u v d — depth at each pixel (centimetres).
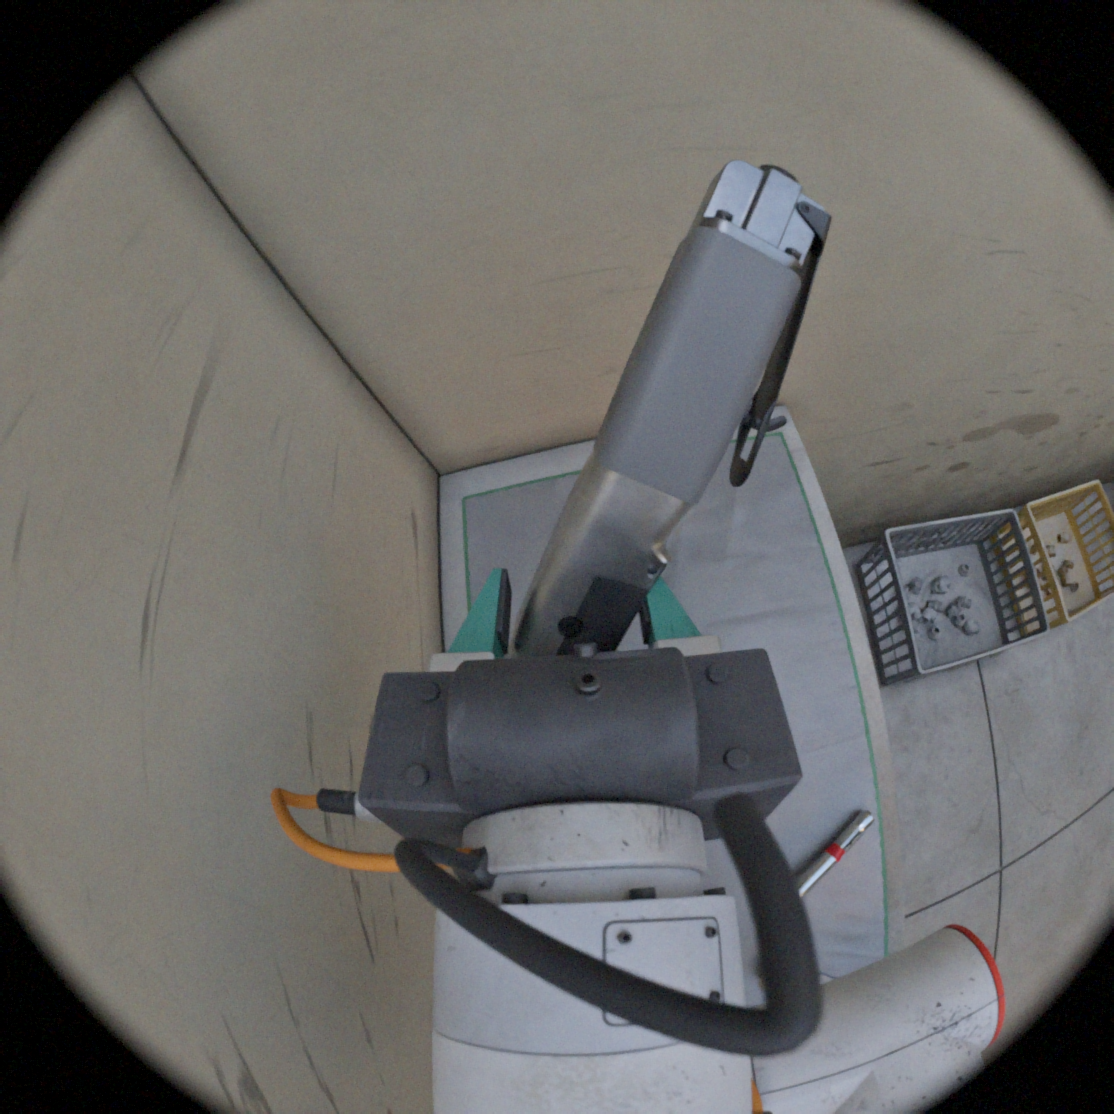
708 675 13.0
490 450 56.0
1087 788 64.2
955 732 84.0
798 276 12.8
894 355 45.0
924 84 14.9
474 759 10.5
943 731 85.0
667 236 31.9
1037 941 51.6
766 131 22.6
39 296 9.3
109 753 12.7
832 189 26.6
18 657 9.2
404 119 20.3
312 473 33.3
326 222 26.1
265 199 22.6
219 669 21.1
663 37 16.3
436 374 43.3
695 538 49.1
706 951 7.7
